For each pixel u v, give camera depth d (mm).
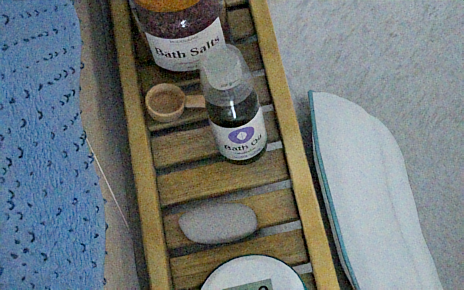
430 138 1200
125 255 841
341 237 946
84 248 293
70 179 293
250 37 1019
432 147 1202
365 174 989
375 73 1135
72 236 288
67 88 332
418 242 1003
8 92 256
